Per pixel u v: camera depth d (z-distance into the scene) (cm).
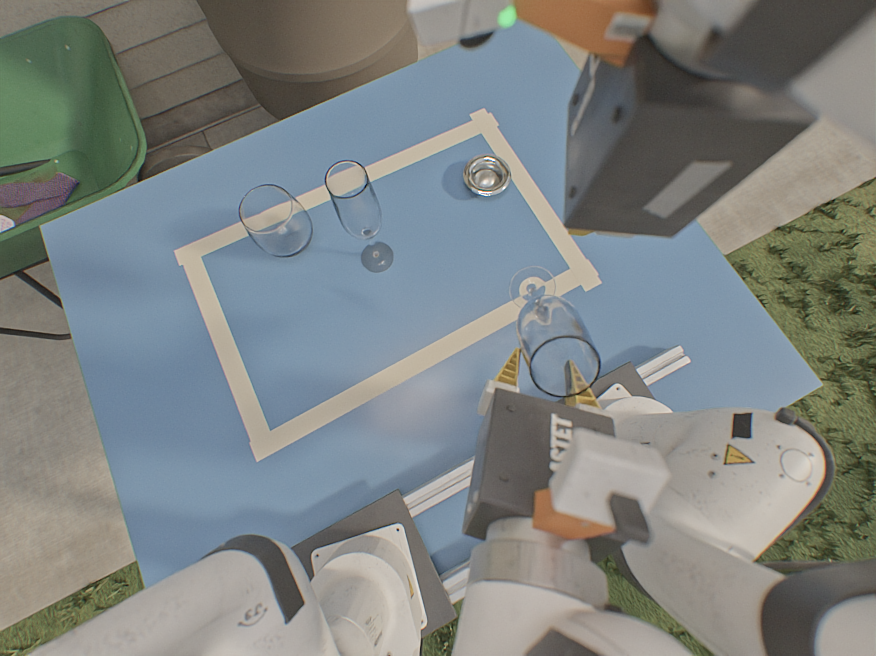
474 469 27.7
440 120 71.4
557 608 17.6
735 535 25.0
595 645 14.1
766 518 25.3
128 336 62.5
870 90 6.4
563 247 64.7
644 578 24.4
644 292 62.5
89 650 17.3
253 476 56.9
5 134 112.8
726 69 7.5
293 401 59.4
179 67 136.1
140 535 55.2
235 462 57.4
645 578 24.2
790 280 140.3
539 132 70.3
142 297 64.1
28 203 114.9
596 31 13.9
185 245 66.3
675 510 26.1
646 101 13.2
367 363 60.6
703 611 18.4
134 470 57.4
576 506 16.0
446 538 54.3
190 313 63.3
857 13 5.6
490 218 66.3
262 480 56.7
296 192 68.4
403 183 68.3
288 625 25.6
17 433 132.2
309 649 25.7
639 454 15.3
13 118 111.1
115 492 126.9
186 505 56.1
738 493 25.8
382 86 73.6
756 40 6.6
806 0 5.8
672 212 18.8
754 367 59.2
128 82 133.0
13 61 103.4
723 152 14.7
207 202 68.2
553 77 73.3
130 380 60.7
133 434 58.7
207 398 59.8
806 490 25.9
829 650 12.5
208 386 60.3
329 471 56.8
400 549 50.2
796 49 6.5
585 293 62.7
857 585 13.8
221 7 80.9
